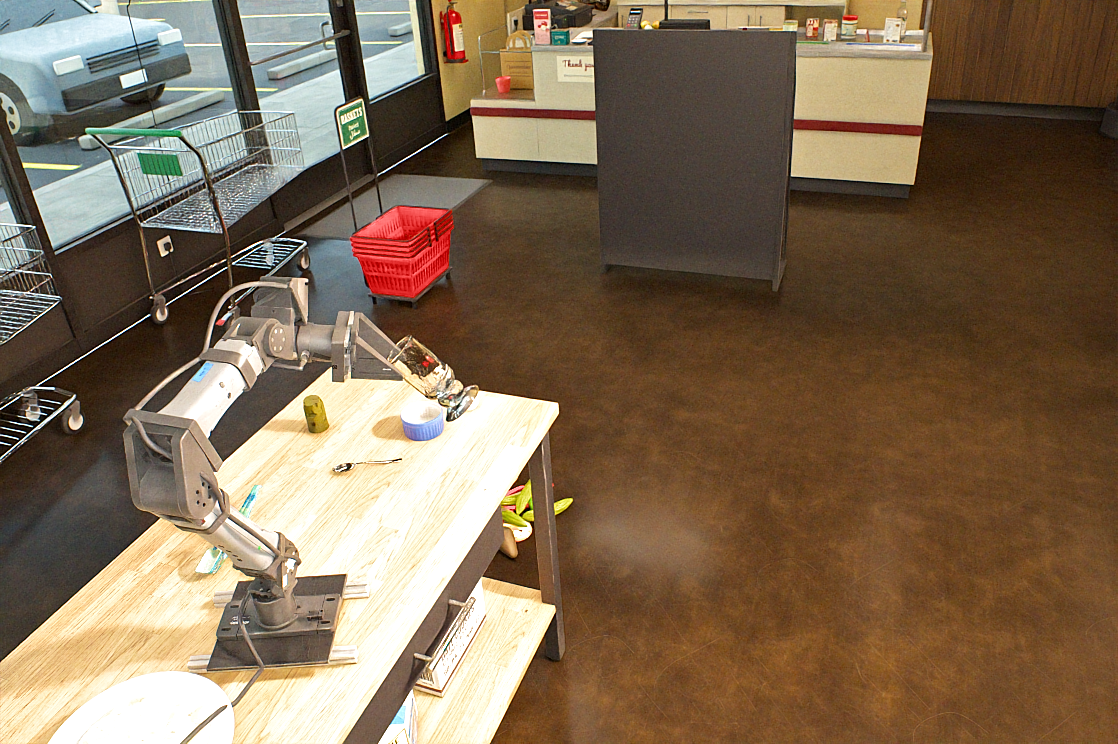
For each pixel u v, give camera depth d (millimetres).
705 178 3915
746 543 2596
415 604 1375
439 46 6606
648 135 3908
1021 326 3653
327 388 1981
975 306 3836
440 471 1680
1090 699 2029
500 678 1944
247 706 1216
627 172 4037
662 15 6739
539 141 5711
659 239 4154
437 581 1418
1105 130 5963
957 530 2583
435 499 1606
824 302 3952
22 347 3631
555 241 4781
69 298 3804
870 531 2606
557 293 4197
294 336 1259
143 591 1431
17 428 3405
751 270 4064
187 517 1045
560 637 2205
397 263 4009
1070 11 6054
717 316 3891
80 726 1169
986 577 2407
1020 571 2417
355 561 1470
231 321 3952
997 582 2387
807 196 5188
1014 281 4035
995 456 2885
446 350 3761
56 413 3195
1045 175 5319
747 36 3534
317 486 1660
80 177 6566
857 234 4632
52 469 3140
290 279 1238
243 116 4792
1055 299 3853
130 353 3917
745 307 3953
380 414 1871
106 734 1146
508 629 2070
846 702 2080
